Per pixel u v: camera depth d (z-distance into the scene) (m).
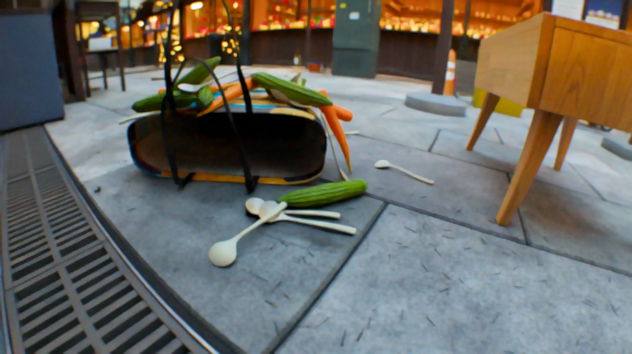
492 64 0.566
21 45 0.781
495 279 0.307
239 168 0.607
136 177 0.535
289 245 0.376
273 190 0.525
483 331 0.235
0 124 0.796
